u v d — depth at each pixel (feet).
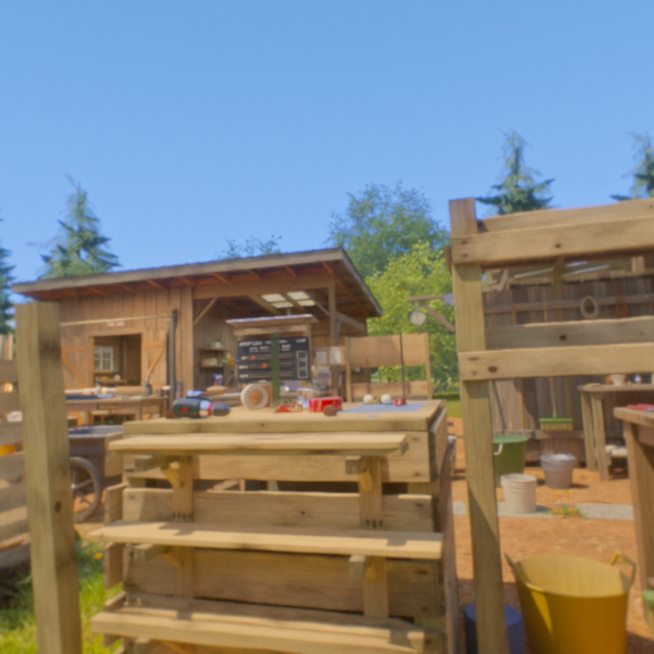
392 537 4.323
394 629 4.206
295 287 29.135
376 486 4.663
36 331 4.888
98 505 12.607
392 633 4.142
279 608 4.676
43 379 4.904
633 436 6.801
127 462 5.465
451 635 5.091
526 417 17.741
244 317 38.208
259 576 4.950
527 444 17.652
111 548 5.473
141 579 5.292
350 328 38.008
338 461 4.844
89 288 33.127
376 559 4.603
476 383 5.287
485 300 18.477
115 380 37.196
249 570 4.983
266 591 4.917
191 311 30.683
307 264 28.968
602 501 12.782
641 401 16.830
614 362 4.900
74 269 101.294
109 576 5.414
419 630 4.159
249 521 5.030
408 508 4.628
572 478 14.400
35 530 4.945
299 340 23.520
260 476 5.042
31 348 4.908
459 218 5.491
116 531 4.822
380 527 4.619
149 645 4.445
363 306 37.037
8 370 9.280
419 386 26.748
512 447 14.722
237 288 30.128
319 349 23.523
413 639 4.066
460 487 15.076
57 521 4.957
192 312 30.718
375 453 4.141
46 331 4.971
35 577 4.957
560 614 5.560
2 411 9.104
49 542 4.903
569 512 11.892
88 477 13.101
